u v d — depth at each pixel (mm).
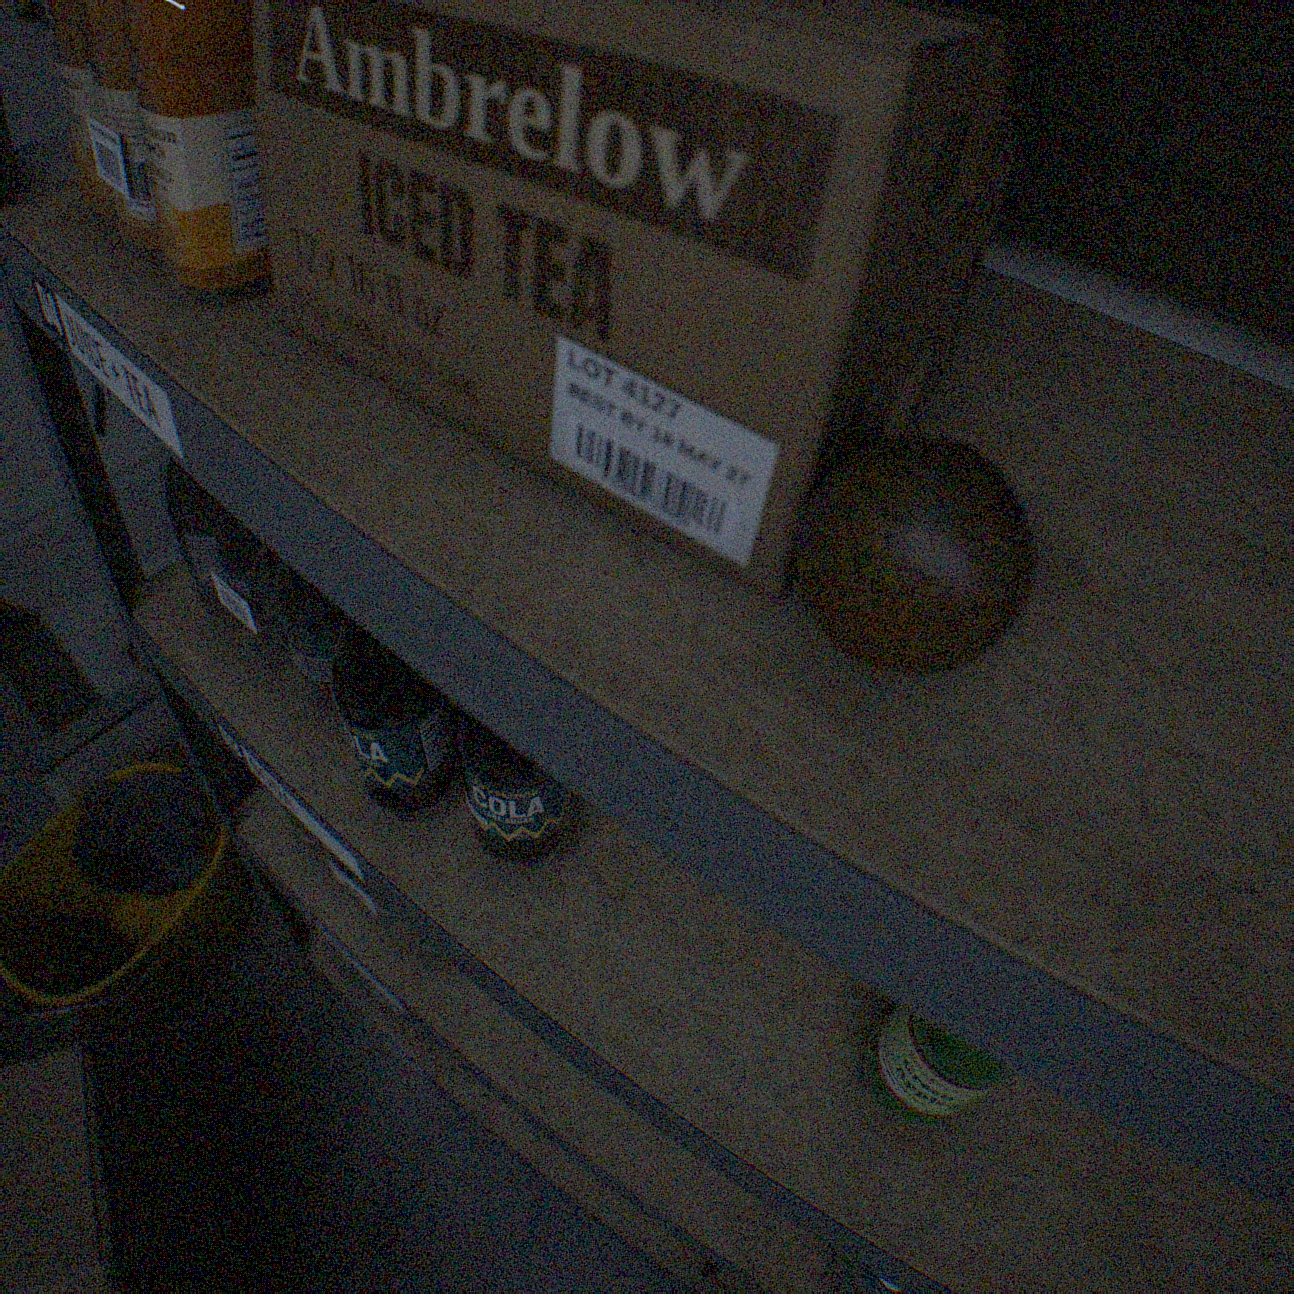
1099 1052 193
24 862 967
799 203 225
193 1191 725
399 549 288
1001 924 204
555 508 320
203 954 1053
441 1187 930
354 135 307
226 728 596
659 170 244
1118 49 507
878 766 244
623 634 274
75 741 1143
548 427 317
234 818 876
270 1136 933
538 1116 682
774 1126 423
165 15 319
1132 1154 417
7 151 466
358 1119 982
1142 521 366
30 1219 497
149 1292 522
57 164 1322
